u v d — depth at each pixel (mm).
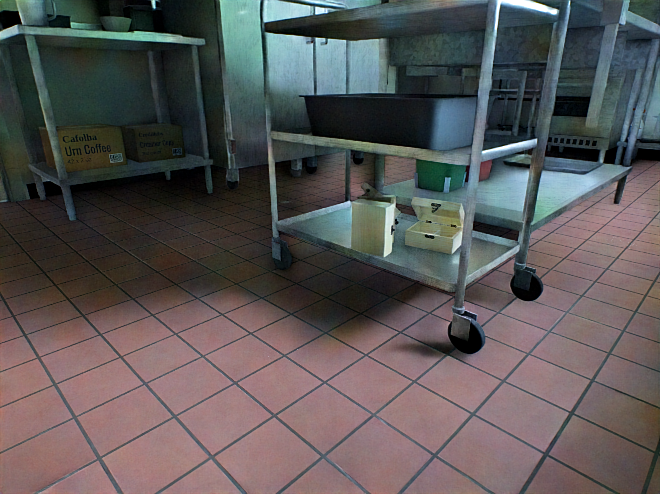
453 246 1336
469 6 891
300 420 900
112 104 2833
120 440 851
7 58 2326
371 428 879
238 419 904
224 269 1631
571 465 793
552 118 3646
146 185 2978
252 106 2639
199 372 1051
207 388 996
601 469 784
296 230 1485
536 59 1373
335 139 1240
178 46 2526
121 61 2807
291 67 2774
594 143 3495
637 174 3279
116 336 1202
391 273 1592
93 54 2684
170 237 1972
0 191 2825
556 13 1104
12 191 2558
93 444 842
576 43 1717
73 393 981
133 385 1006
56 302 1389
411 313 1316
